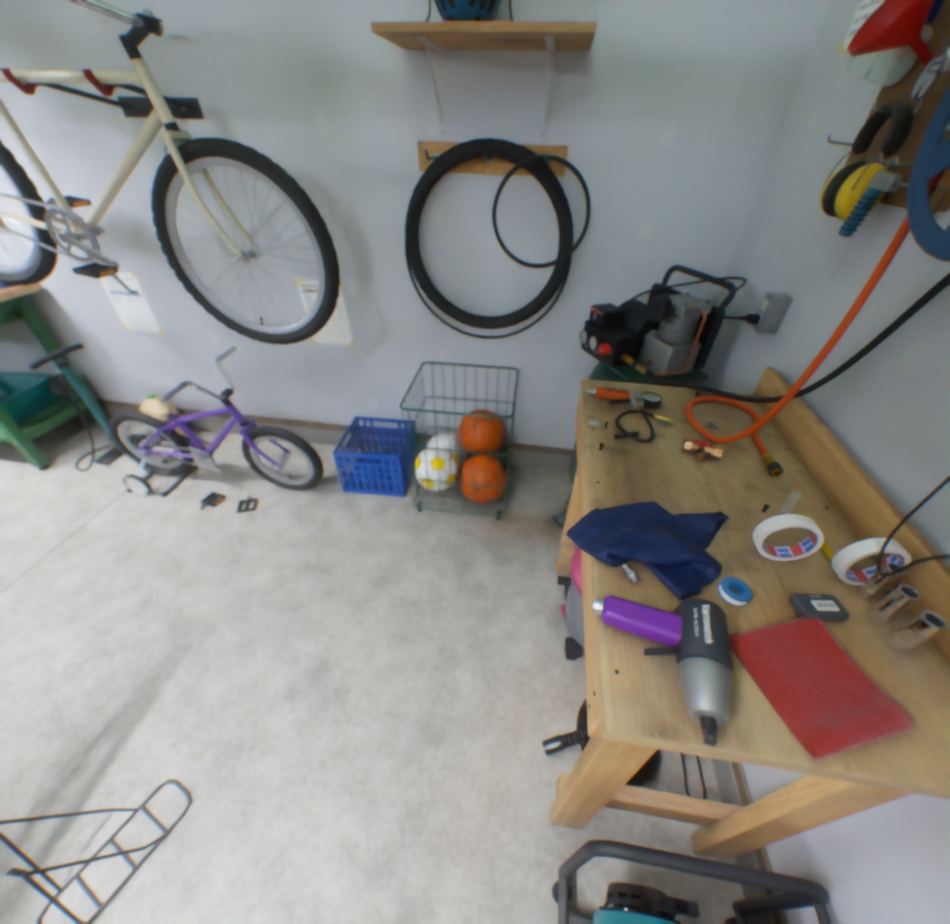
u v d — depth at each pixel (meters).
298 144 1.550
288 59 1.399
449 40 1.190
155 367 2.330
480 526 1.998
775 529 0.705
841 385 0.933
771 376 1.148
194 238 1.833
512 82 1.351
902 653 0.619
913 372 0.759
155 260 1.926
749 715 0.548
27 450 2.158
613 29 1.243
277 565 1.797
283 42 1.373
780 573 0.728
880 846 0.718
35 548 1.841
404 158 1.528
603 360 1.517
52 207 1.427
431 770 1.235
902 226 0.650
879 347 0.841
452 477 1.928
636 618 0.611
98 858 0.924
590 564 0.781
